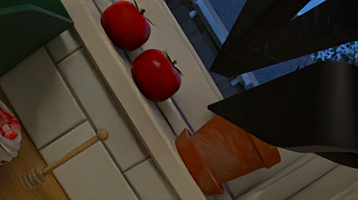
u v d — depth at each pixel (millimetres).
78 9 452
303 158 565
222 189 511
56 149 479
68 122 476
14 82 472
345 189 489
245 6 132
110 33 477
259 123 108
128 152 478
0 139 320
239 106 124
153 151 467
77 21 454
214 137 478
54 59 469
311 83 87
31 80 472
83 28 454
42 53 469
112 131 476
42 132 477
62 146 479
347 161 114
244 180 580
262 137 105
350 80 82
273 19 121
